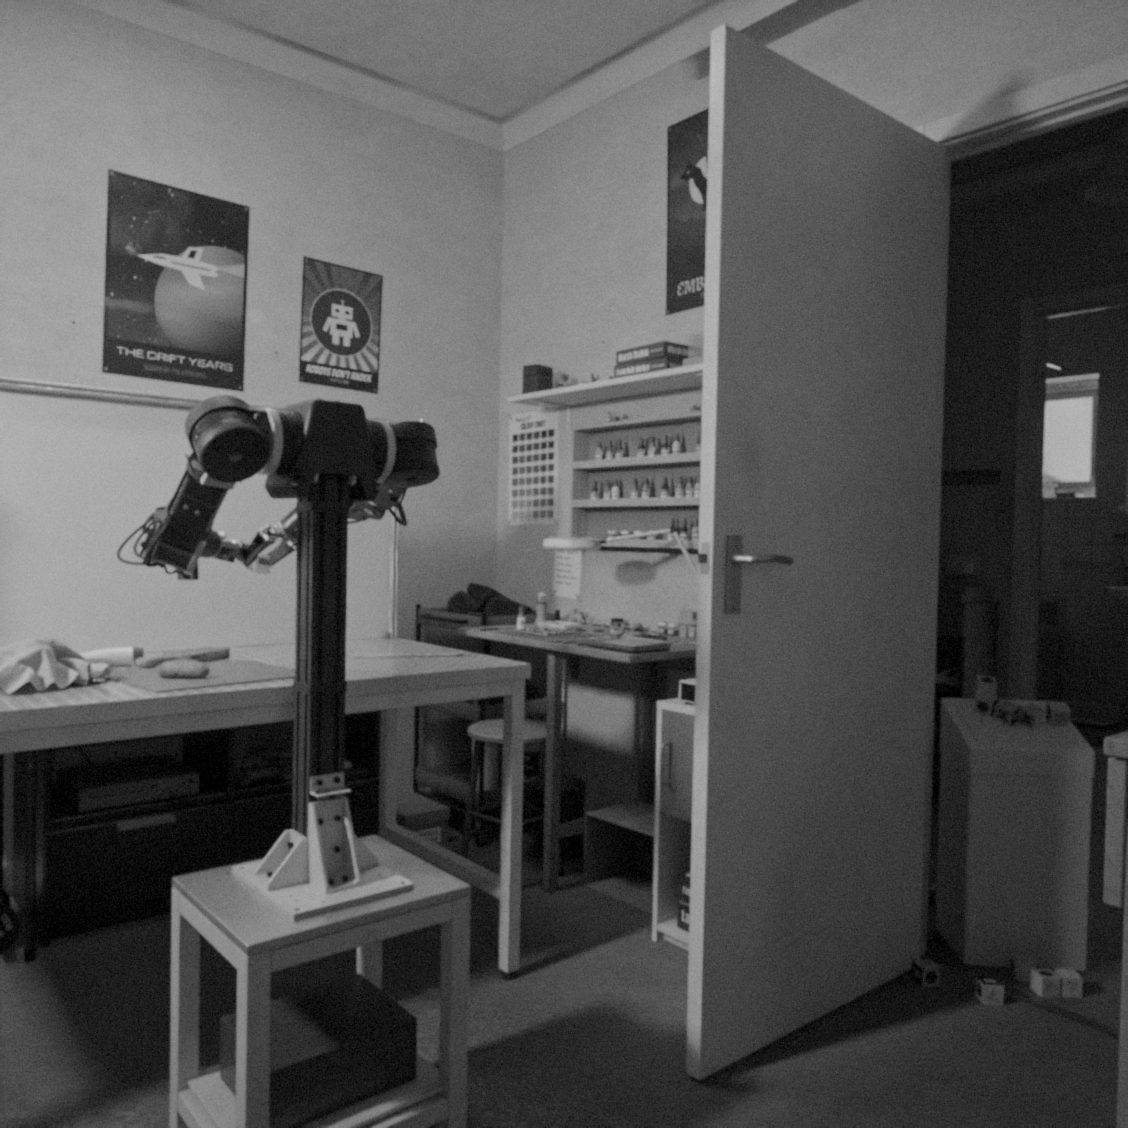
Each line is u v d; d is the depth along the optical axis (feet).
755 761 6.062
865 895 6.940
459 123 11.375
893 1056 6.186
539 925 8.154
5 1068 5.838
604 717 10.415
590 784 10.597
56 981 6.969
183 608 7.487
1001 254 12.933
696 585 9.358
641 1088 5.767
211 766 8.781
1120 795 2.810
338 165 10.444
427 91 10.838
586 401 10.530
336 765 4.936
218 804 8.355
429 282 11.239
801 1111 5.568
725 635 5.832
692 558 9.399
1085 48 6.547
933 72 7.417
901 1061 6.129
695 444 9.341
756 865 6.104
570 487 10.485
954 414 13.455
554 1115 5.480
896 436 7.007
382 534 8.609
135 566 7.244
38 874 7.633
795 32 8.436
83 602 7.017
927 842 7.690
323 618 4.834
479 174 11.646
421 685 6.497
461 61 10.136
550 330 11.155
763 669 6.084
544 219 11.244
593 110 10.558
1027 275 12.661
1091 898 9.050
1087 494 19.352
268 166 9.937
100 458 7.060
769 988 6.234
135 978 7.041
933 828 11.180
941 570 13.607
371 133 10.688
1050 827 7.475
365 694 6.222
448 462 11.493
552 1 8.964
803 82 6.152
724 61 5.657
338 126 10.429
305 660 4.846
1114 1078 5.983
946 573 13.431
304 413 4.705
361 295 10.670
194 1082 4.900
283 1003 5.084
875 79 7.814
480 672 6.814
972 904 7.531
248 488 7.794
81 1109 5.440
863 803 6.883
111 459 7.109
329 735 4.877
